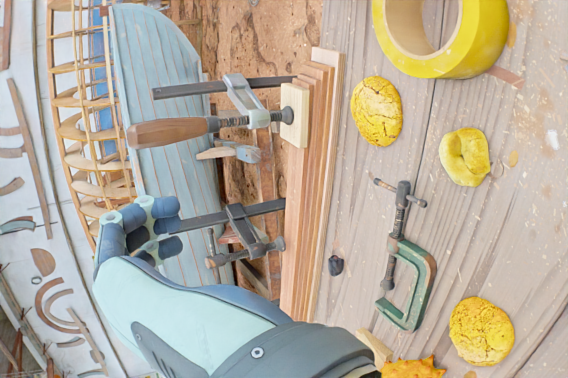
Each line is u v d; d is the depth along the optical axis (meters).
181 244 0.206
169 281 0.128
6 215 6.383
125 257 0.132
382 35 0.265
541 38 0.178
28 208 6.627
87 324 8.752
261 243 0.495
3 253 6.662
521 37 0.193
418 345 0.357
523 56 0.196
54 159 6.528
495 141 0.239
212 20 3.299
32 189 6.515
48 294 7.750
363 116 0.350
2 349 5.988
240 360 0.089
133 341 0.126
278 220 2.487
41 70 5.582
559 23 0.160
